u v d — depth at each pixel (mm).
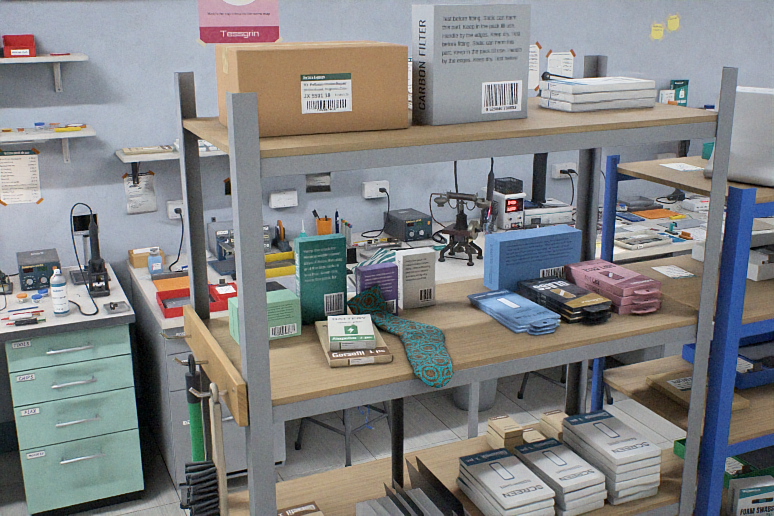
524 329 1596
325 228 3983
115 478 3268
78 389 3125
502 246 1779
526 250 1806
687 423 1720
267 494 1373
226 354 1508
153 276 3454
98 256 3254
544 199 4283
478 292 1812
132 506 3347
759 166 1745
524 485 1682
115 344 3138
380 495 1781
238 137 1209
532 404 4152
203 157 3772
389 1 3932
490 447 1966
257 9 3704
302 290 1620
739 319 1701
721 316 1705
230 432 3273
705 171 1811
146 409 3803
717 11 4691
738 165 1773
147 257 3638
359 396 1400
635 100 1642
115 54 3522
